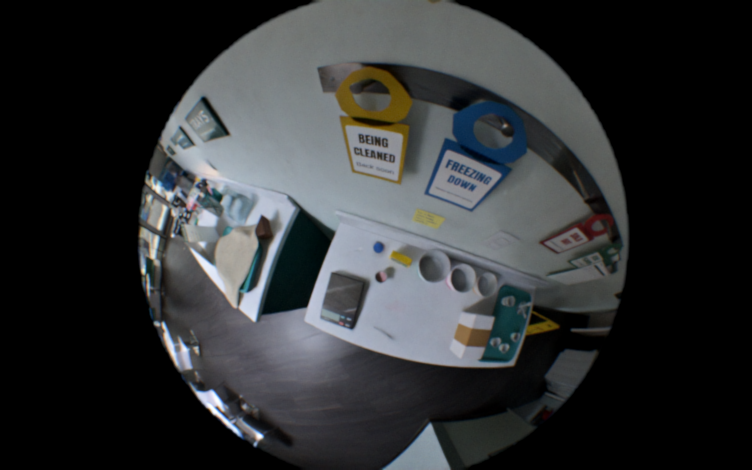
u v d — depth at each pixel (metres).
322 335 1.304
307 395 1.055
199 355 0.905
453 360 0.494
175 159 0.597
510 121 0.098
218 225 0.668
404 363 1.227
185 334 0.965
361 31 0.066
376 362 1.232
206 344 1.046
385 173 0.274
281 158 0.356
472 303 0.565
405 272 0.606
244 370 1.049
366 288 0.589
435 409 1.009
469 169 0.189
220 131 0.229
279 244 0.642
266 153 0.344
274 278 0.668
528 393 0.859
